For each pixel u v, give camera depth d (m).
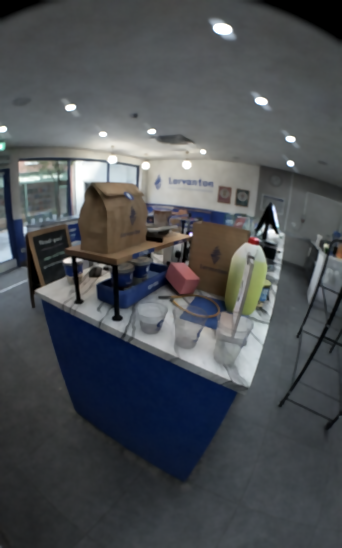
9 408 1.324
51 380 1.605
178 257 1.191
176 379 0.625
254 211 4.888
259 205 4.725
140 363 0.686
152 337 0.643
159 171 5.713
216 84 0.992
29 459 1.038
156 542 0.714
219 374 0.526
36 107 1.282
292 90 0.682
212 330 0.686
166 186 5.882
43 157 3.211
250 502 0.872
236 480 1.004
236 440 1.238
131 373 0.743
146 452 1.051
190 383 0.599
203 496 0.938
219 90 1.098
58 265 2.267
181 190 5.709
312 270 3.655
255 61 0.482
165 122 2.261
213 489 0.970
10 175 2.831
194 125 2.273
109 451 1.168
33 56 0.380
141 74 0.934
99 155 4.256
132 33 0.345
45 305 0.895
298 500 0.810
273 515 0.771
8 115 1.234
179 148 3.903
